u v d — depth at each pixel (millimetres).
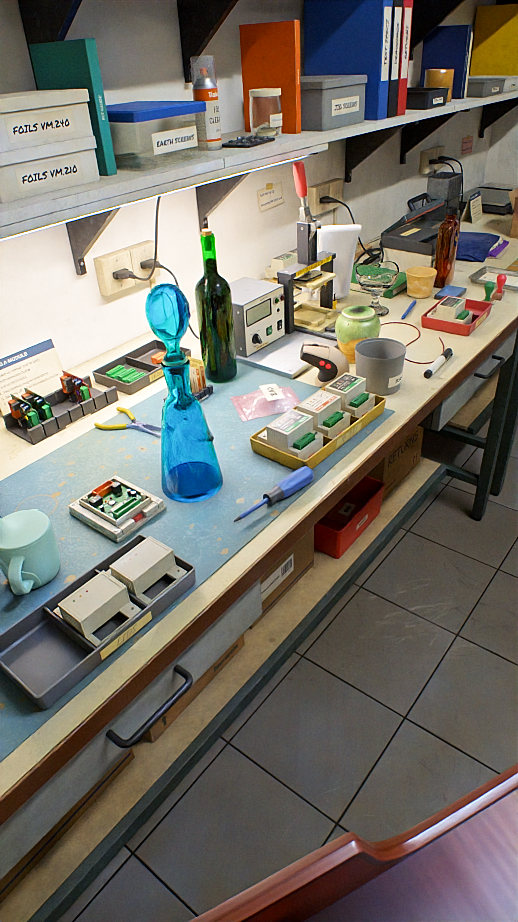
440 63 2025
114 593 737
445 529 2187
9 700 674
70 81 1005
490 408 2409
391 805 1407
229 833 1373
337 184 1937
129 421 1169
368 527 1922
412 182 2398
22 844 676
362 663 1737
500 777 726
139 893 1279
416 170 2392
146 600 762
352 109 1509
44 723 650
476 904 626
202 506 944
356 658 1752
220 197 1465
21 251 1197
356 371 1217
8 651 725
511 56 2320
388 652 1764
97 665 703
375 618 1870
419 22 1981
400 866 661
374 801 1416
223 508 937
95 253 1337
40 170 946
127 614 745
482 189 2707
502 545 2104
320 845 1342
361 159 1935
